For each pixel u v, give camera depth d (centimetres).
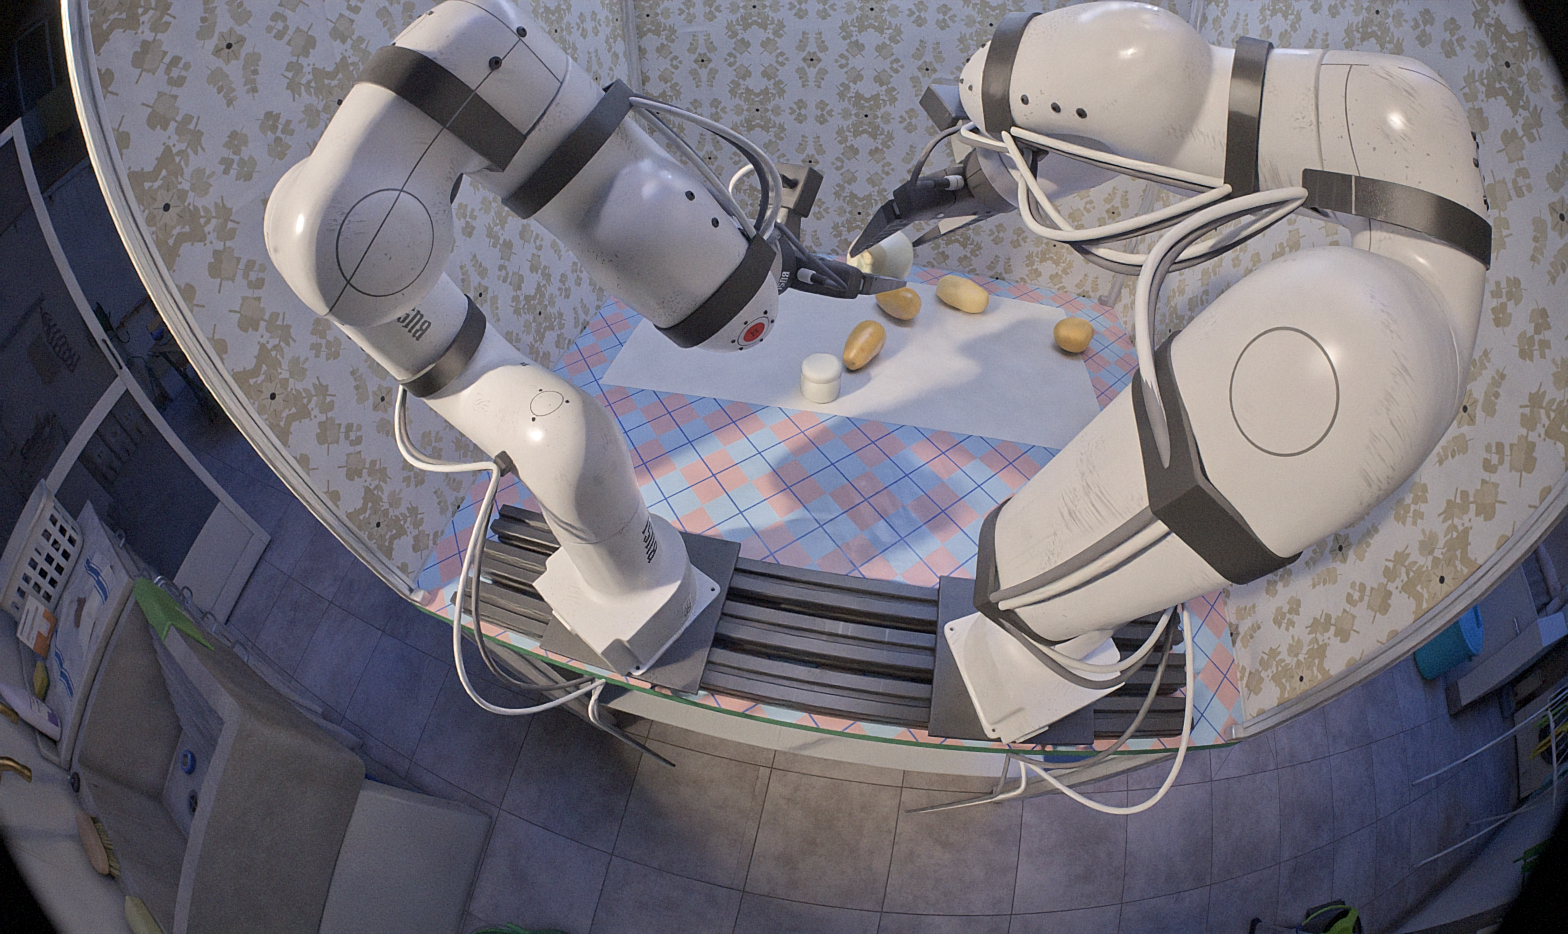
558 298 82.2
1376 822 58.1
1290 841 71.3
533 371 33.8
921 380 81.4
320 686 116.0
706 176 25.7
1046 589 18.2
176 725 48.6
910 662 47.4
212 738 43.7
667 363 85.0
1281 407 8.5
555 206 22.9
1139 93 14.7
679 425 75.3
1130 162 17.9
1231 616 49.2
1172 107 14.3
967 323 92.6
